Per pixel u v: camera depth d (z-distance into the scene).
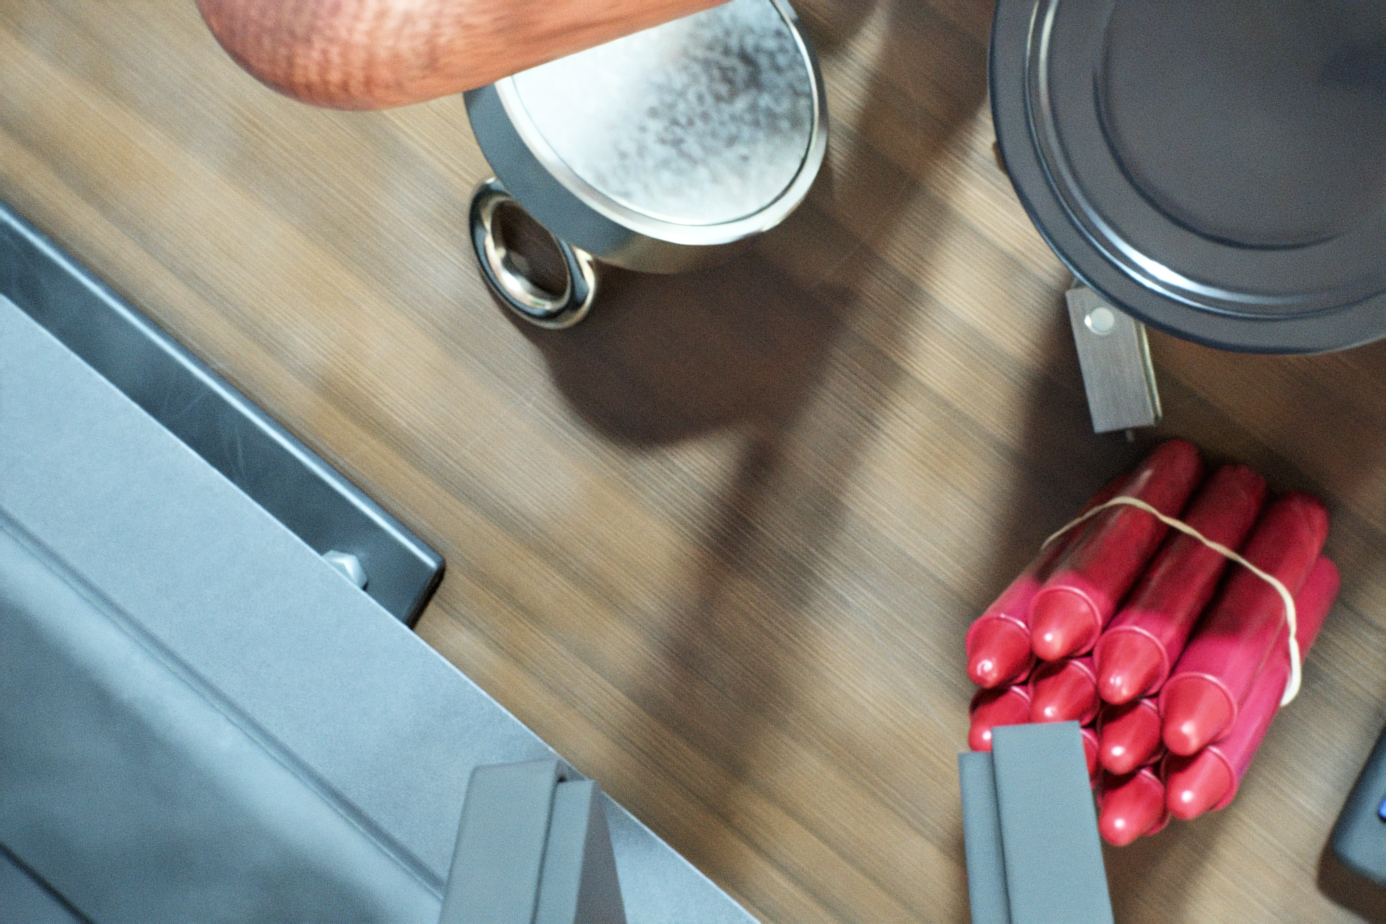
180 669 0.444
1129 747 0.367
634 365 0.501
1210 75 0.279
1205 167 0.283
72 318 0.560
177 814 0.448
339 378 0.538
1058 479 0.465
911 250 0.463
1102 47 0.284
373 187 0.516
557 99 0.415
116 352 0.558
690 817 0.534
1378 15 0.269
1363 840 0.441
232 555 0.476
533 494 0.524
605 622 0.527
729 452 0.497
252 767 0.440
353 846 0.436
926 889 0.512
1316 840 0.466
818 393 0.483
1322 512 0.437
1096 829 0.116
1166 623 0.376
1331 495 0.441
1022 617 0.381
